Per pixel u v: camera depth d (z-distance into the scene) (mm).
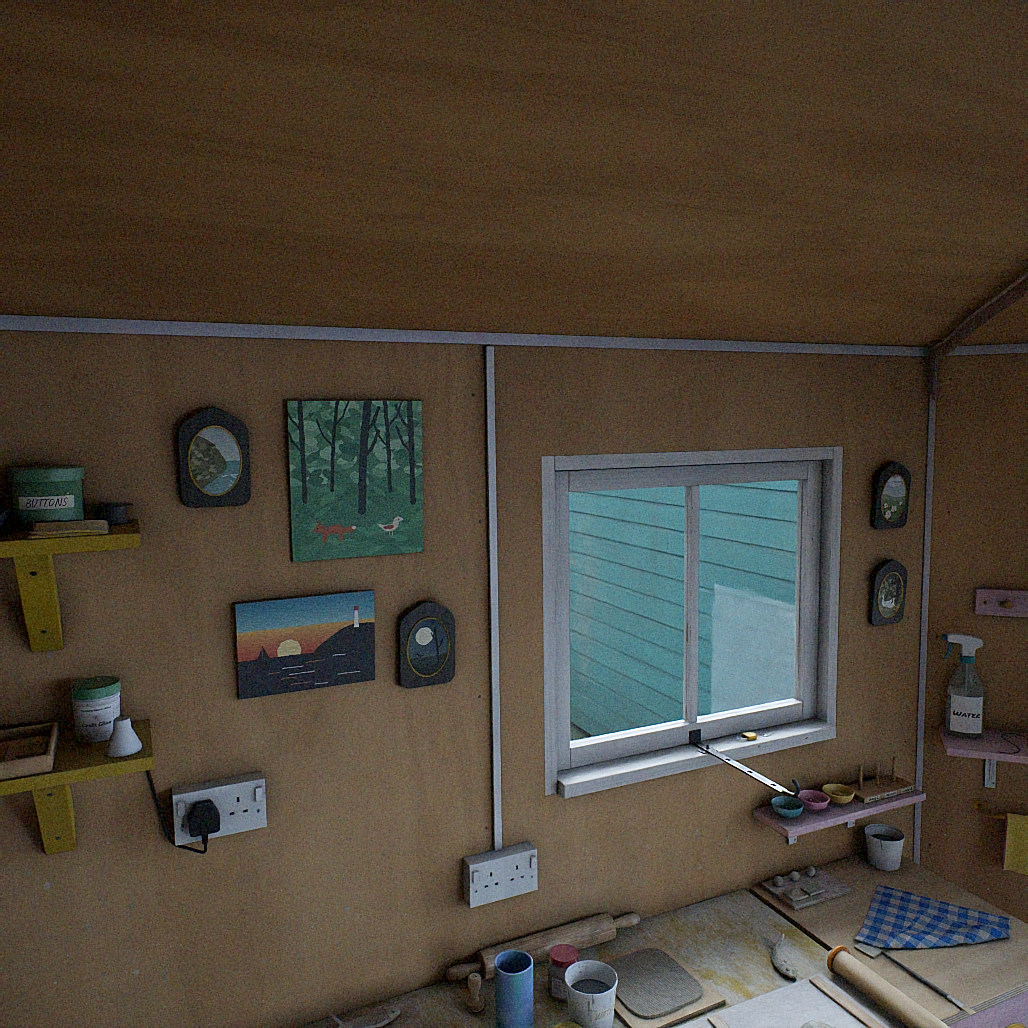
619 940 1793
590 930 1758
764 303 1640
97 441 1330
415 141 983
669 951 1740
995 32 939
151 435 1362
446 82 891
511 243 1257
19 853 1336
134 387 1345
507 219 1187
